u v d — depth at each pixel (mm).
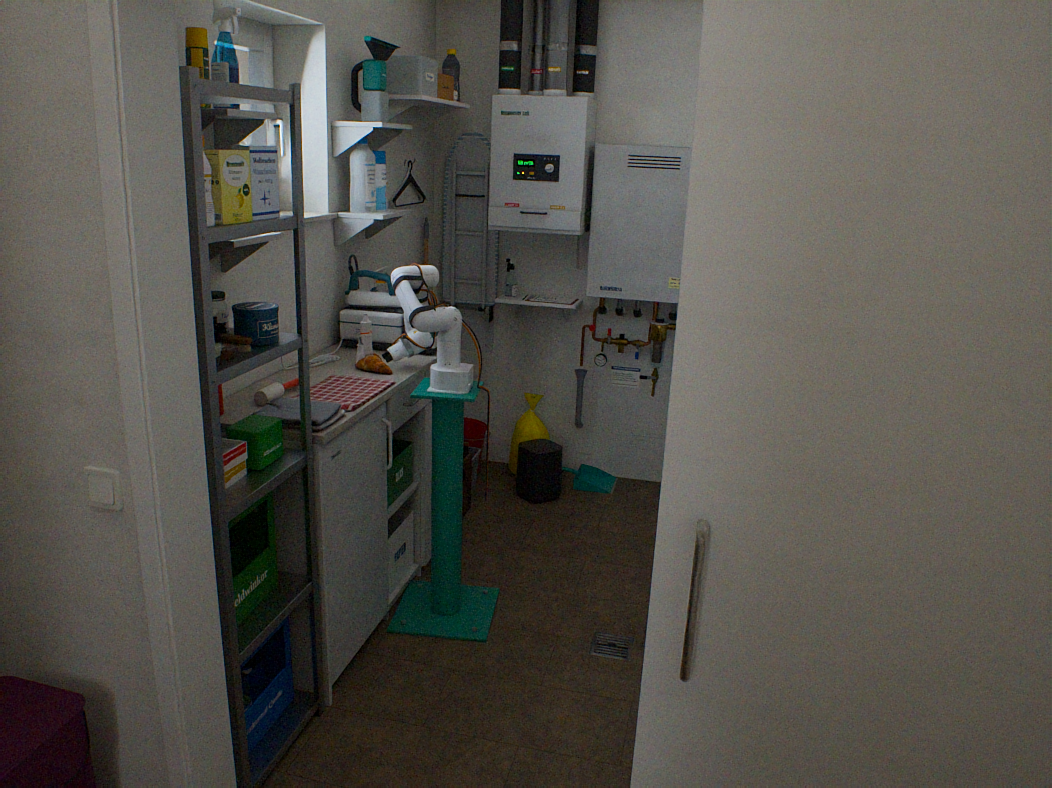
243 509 1934
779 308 1072
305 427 2198
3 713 1519
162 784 1691
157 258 1406
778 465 1129
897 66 961
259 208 1909
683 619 1229
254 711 2219
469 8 3932
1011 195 968
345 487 2484
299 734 2386
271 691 2305
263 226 1890
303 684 2515
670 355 4162
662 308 4107
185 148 1603
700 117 1031
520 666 2756
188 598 1598
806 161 1015
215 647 1710
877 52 962
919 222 1002
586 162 3775
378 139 3333
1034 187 959
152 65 1334
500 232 4201
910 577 1127
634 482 4342
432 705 2542
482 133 4084
